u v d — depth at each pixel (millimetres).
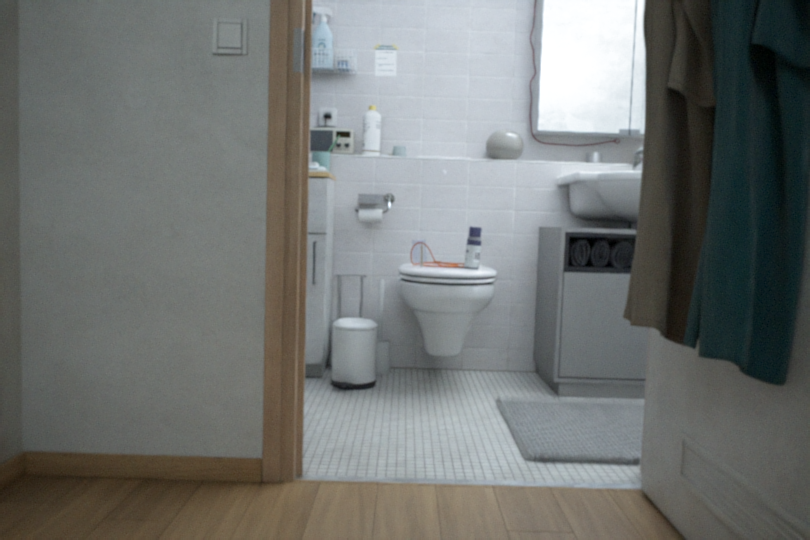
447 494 1541
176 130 1522
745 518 1108
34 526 1314
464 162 2793
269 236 1531
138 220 1536
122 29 1504
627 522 1423
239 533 1317
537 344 2768
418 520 1401
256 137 1525
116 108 1517
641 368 2452
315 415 2130
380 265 2822
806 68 935
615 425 2101
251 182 1532
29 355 1558
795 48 924
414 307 2373
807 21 911
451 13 2937
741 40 974
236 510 1420
